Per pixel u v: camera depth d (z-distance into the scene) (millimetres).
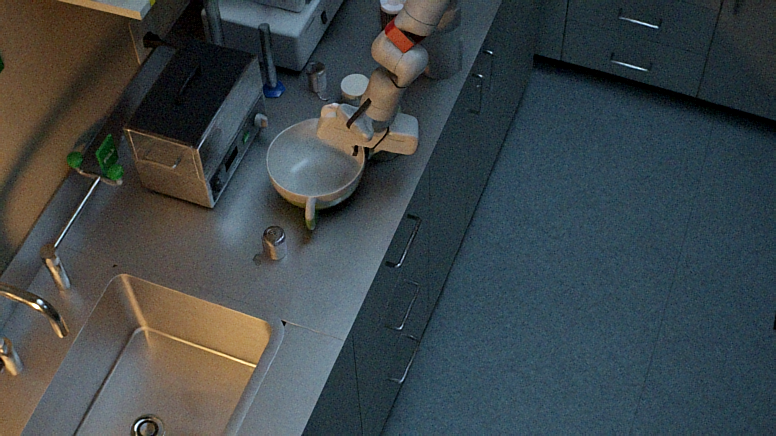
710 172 3384
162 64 2411
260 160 2296
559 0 3332
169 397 2208
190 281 2126
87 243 2186
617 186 3362
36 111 1993
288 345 2038
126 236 2193
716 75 3322
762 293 3120
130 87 2301
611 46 3401
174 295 2131
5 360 1966
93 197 2254
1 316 2058
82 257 2166
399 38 1925
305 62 2424
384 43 1941
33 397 1984
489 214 3313
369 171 2271
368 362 2411
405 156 2291
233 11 2377
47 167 2089
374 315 2333
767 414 2894
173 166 2096
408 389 2981
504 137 3487
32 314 2091
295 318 2071
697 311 3093
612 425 2897
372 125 2067
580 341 3050
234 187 2257
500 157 3440
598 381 2975
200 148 2069
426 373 3008
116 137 2307
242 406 1966
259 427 1942
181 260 2155
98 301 2105
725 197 3326
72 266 2154
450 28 2293
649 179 3374
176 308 2176
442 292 3158
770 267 3171
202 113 2107
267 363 2016
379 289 2307
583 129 3498
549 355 3028
